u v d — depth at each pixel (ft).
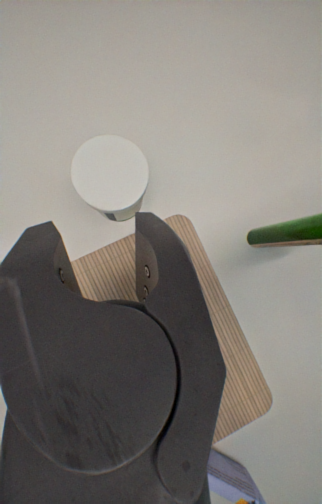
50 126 0.912
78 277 0.888
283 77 1.020
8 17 0.912
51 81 0.919
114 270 0.903
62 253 0.352
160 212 0.943
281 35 1.026
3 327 0.217
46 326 0.220
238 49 1.004
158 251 0.317
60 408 0.171
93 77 0.936
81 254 0.906
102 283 0.897
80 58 0.934
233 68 0.998
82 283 0.889
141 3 0.968
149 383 0.188
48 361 0.196
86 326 0.223
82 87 0.930
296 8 1.039
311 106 1.028
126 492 0.164
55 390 0.180
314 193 1.014
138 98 0.952
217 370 0.199
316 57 1.040
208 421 0.170
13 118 0.899
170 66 0.970
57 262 0.317
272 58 1.018
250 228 0.979
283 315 0.979
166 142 0.956
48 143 0.909
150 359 0.202
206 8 0.996
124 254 0.909
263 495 0.942
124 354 0.204
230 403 0.929
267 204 0.990
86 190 0.613
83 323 0.225
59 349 0.204
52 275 0.271
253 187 0.987
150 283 0.387
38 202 0.897
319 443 0.974
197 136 0.971
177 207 0.951
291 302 0.985
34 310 0.233
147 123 0.951
